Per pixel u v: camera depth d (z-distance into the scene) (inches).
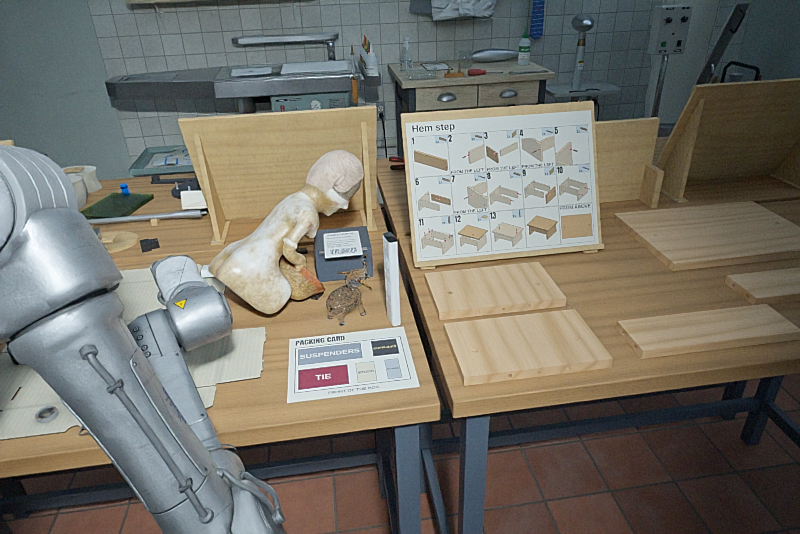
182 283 33.60
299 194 43.15
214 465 21.86
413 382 36.24
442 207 49.11
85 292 18.09
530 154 49.71
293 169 54.99
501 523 65.09
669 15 107.84
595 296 44.56
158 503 19.78
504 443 67.43
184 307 30.23
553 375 36.46
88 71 124.93
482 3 118.98
